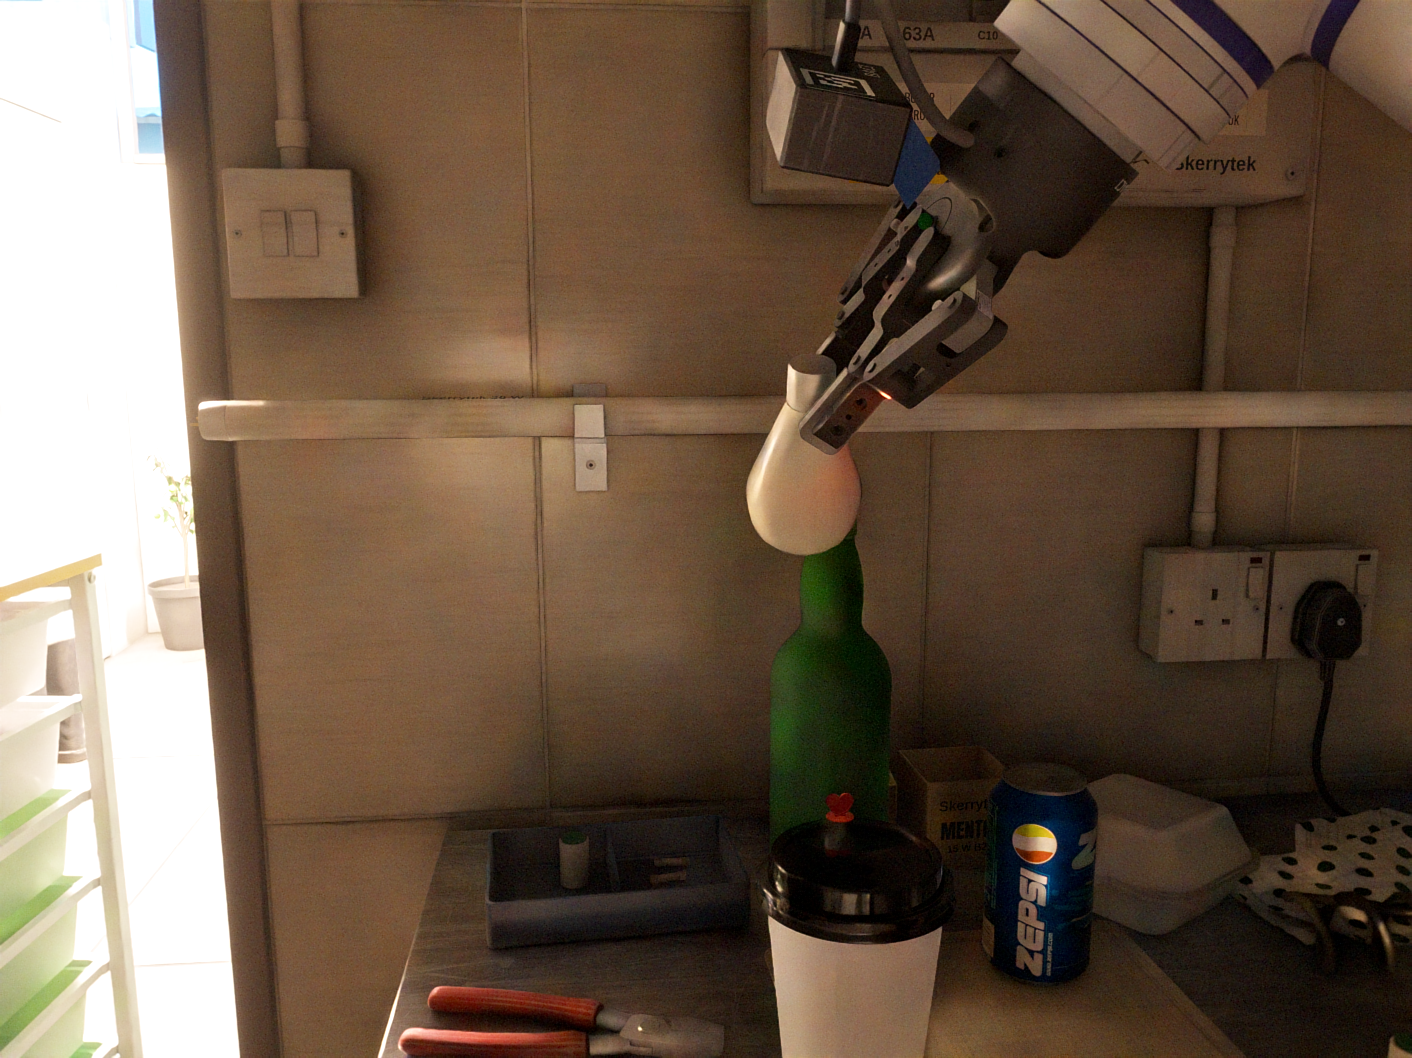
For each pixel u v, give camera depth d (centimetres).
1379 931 67.4
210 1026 208.0
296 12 77.8
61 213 413.1
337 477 85.0
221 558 84.4
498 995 65.1
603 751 90.6
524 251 83.6
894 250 51.2
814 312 86.3
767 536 56.0
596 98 82.2
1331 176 88.4
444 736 89.2
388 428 74.1
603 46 81.7
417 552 86.6
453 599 87.4
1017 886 66.3
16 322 379.2
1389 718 96.9
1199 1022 64.0
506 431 75.0
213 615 85.1
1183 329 89.3
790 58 46.4
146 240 456.9
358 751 88.7
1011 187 45.0
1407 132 88.4
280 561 85.7
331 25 79.7
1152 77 41.5
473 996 65.2
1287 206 88.5
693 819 84.5
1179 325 89.3
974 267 46.1
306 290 79.0
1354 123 87.9
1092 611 92.6
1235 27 40.6
